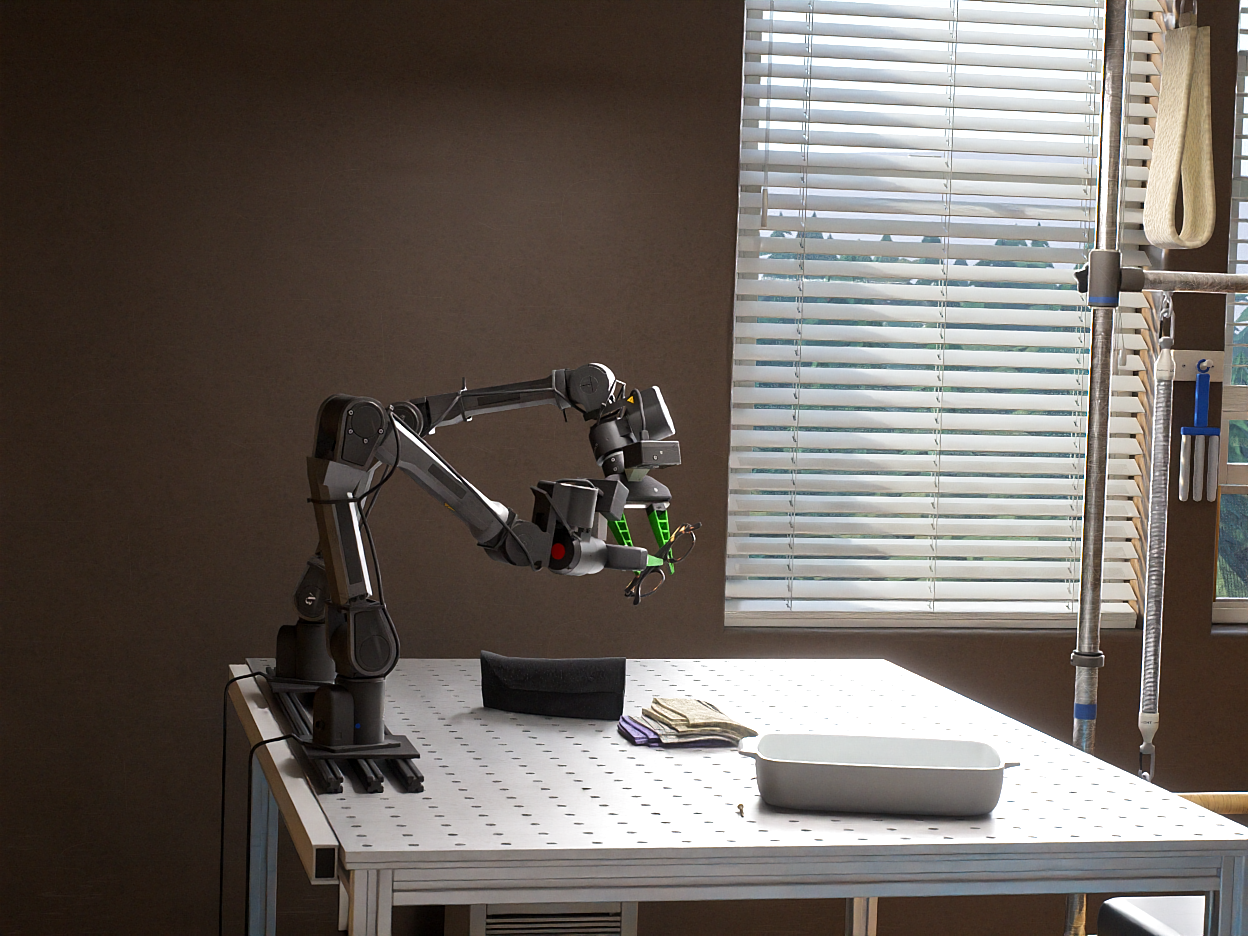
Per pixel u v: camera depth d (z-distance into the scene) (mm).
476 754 3435
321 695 3290
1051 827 3078
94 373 4771
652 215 4965
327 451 3303
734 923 5098
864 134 5131
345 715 3287
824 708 3913
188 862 4869
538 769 3343
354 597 3288
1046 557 5235
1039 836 3024
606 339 4964
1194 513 5237
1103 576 5269
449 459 4918
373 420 3261
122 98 4747
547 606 4976
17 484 4757
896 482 5183
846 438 5156
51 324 4749
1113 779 3403
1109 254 3812
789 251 5082
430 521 4918
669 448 3683
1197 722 5270
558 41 4904
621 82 4935
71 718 4806
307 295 4841
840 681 4193
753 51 5043
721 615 5051
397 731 3592
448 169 4879
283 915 4913
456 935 4740
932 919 5182
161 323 4790
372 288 4865
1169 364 3853
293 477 4859
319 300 4846
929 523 5207
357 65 4830
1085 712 3863
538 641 4978
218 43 4775
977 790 3104
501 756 3427
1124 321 5251
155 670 4832
